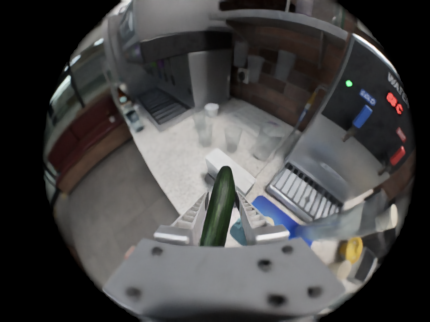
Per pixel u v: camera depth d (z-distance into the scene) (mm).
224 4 243
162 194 1232
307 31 230
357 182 270
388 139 138
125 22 211
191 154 498
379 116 142
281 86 576
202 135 571
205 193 168
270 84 614
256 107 762
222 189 159
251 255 50
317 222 305
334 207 362
